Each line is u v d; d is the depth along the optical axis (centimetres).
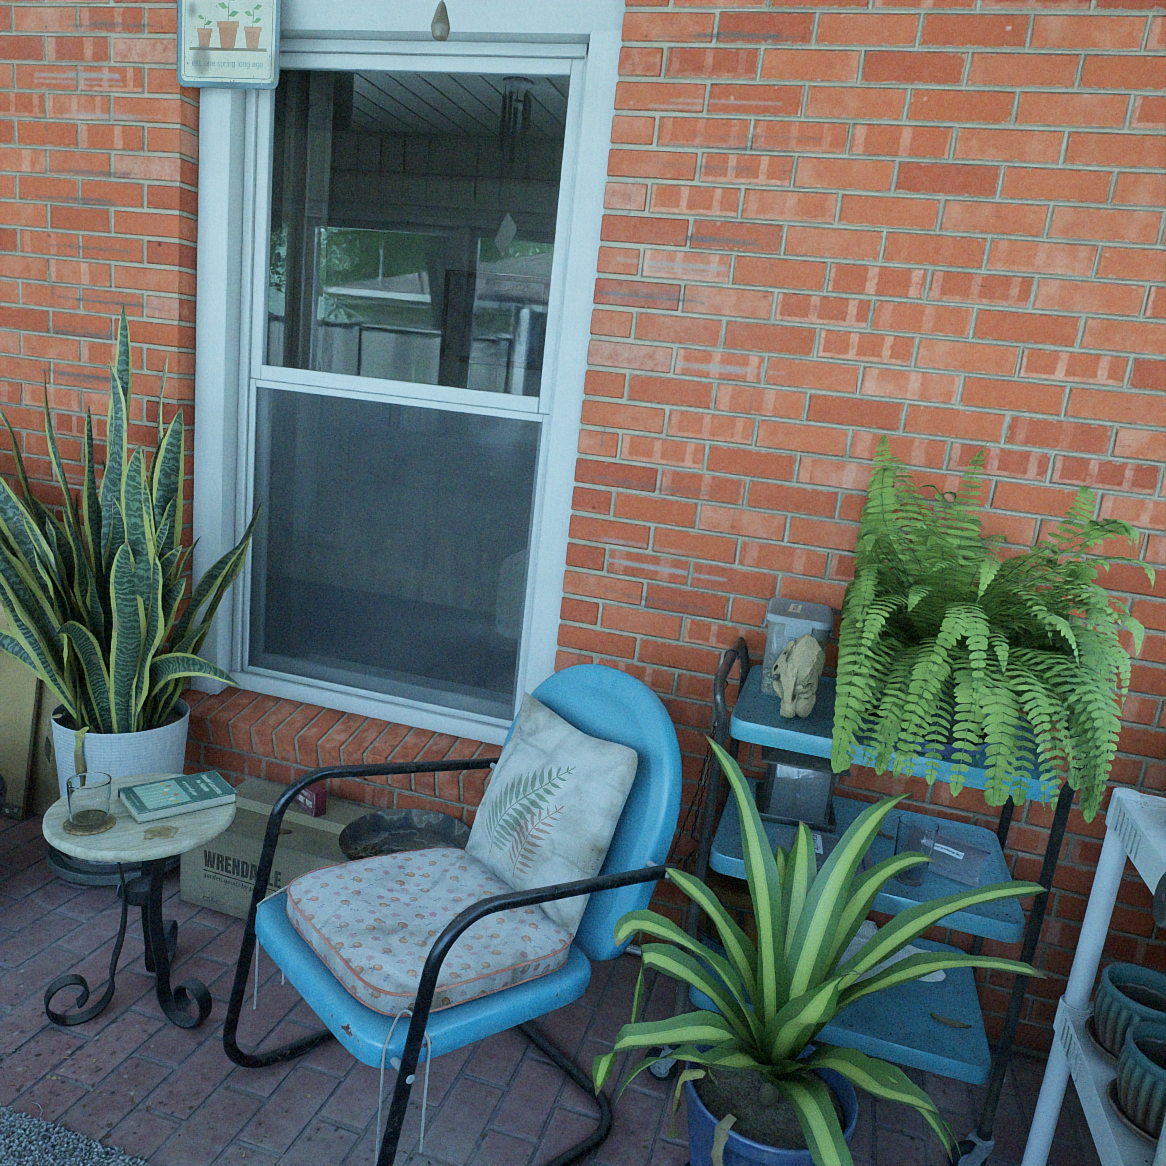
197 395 258.1
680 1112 190.9
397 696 267.4
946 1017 192.6
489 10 215.0
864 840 157.8
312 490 262.6
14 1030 192.7
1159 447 189.7
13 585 227.8
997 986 219.9
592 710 193.9
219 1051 193.3
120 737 229.8
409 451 256.3
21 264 257.8
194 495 264.4
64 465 266.6
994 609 154.0
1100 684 145.6
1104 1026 149.3
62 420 263.8
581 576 229.3
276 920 169.3
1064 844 209.3
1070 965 213.9
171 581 237.1
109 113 241.8
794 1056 150.3
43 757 276.7
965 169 190.1
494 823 185.3
